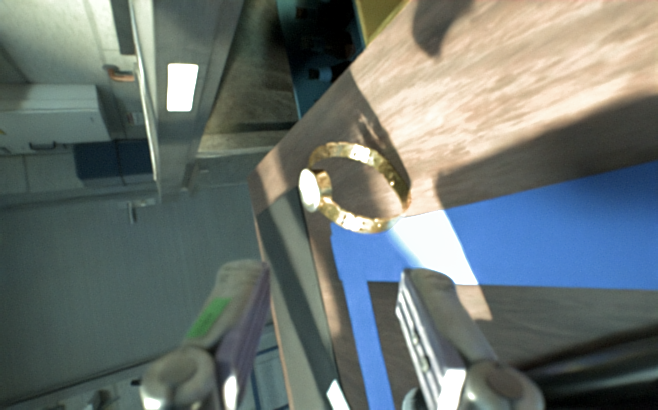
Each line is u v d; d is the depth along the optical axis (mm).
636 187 105
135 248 2049
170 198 1053
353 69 230
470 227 163
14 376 1738
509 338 153
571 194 122
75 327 1872
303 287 366
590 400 111
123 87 1350
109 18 973
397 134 200
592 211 117
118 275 1992
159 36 298
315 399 385
